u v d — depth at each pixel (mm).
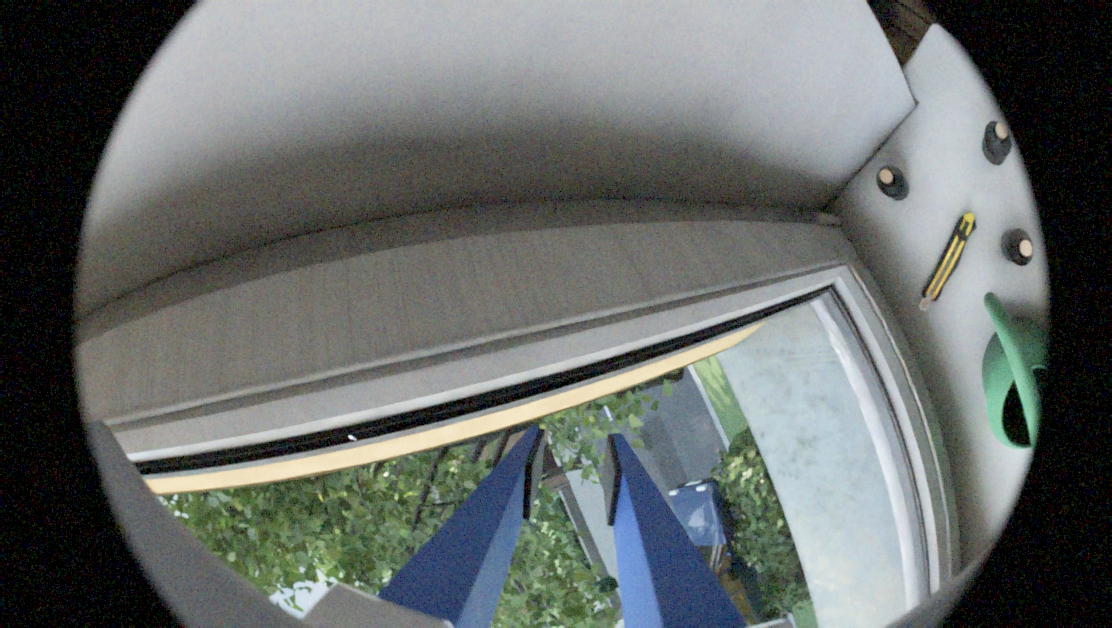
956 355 221
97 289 62
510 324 131
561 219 201
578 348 150
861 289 277
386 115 117
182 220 91
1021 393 71
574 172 197
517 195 198
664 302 165
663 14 109
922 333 270
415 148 140
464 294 132
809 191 326
